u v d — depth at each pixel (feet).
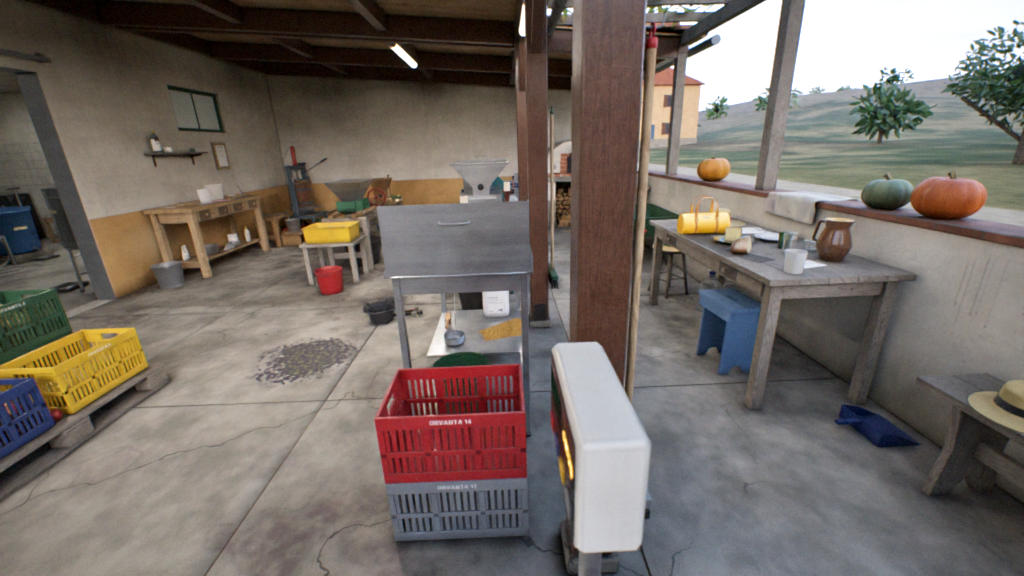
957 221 6.131
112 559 4.915
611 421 1.608
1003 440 5.127
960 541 4.761
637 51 2.978
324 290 13.973
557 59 19.812
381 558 4.848
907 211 7.061
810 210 8.570
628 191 3.298
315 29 14.175
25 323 7.445
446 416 4.464
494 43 14.518
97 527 5.357
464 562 4.770
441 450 4.616
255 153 23.008
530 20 8.667
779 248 8.191
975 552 4.625
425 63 19.724
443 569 4.697
